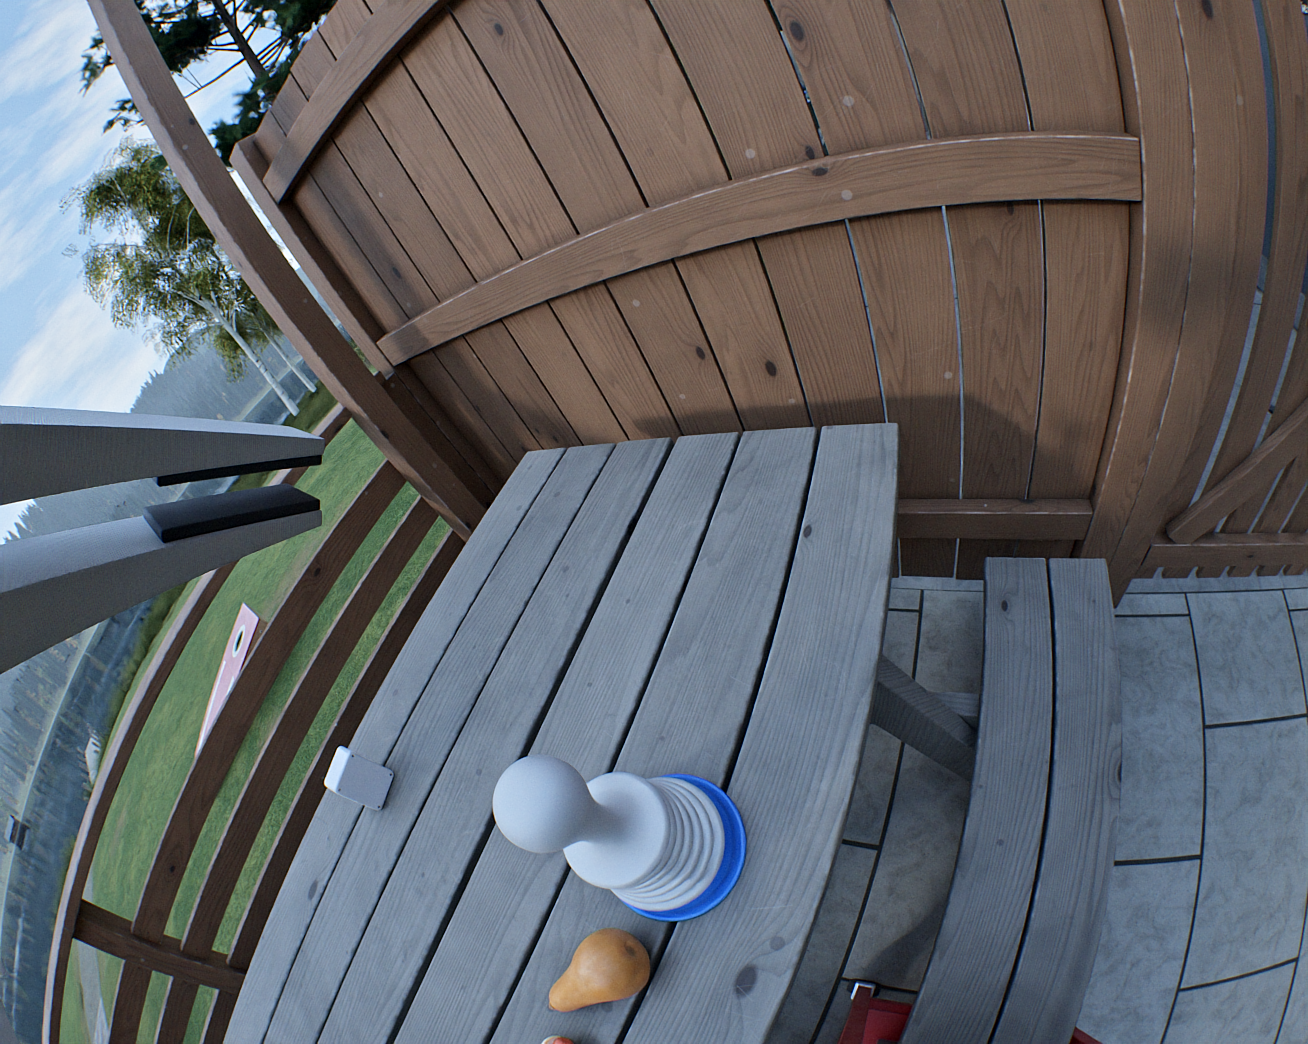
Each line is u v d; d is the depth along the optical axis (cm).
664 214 67.1
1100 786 40.8
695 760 44.0
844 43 40.5
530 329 101.8
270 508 6.6
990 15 28.6
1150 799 54.5
